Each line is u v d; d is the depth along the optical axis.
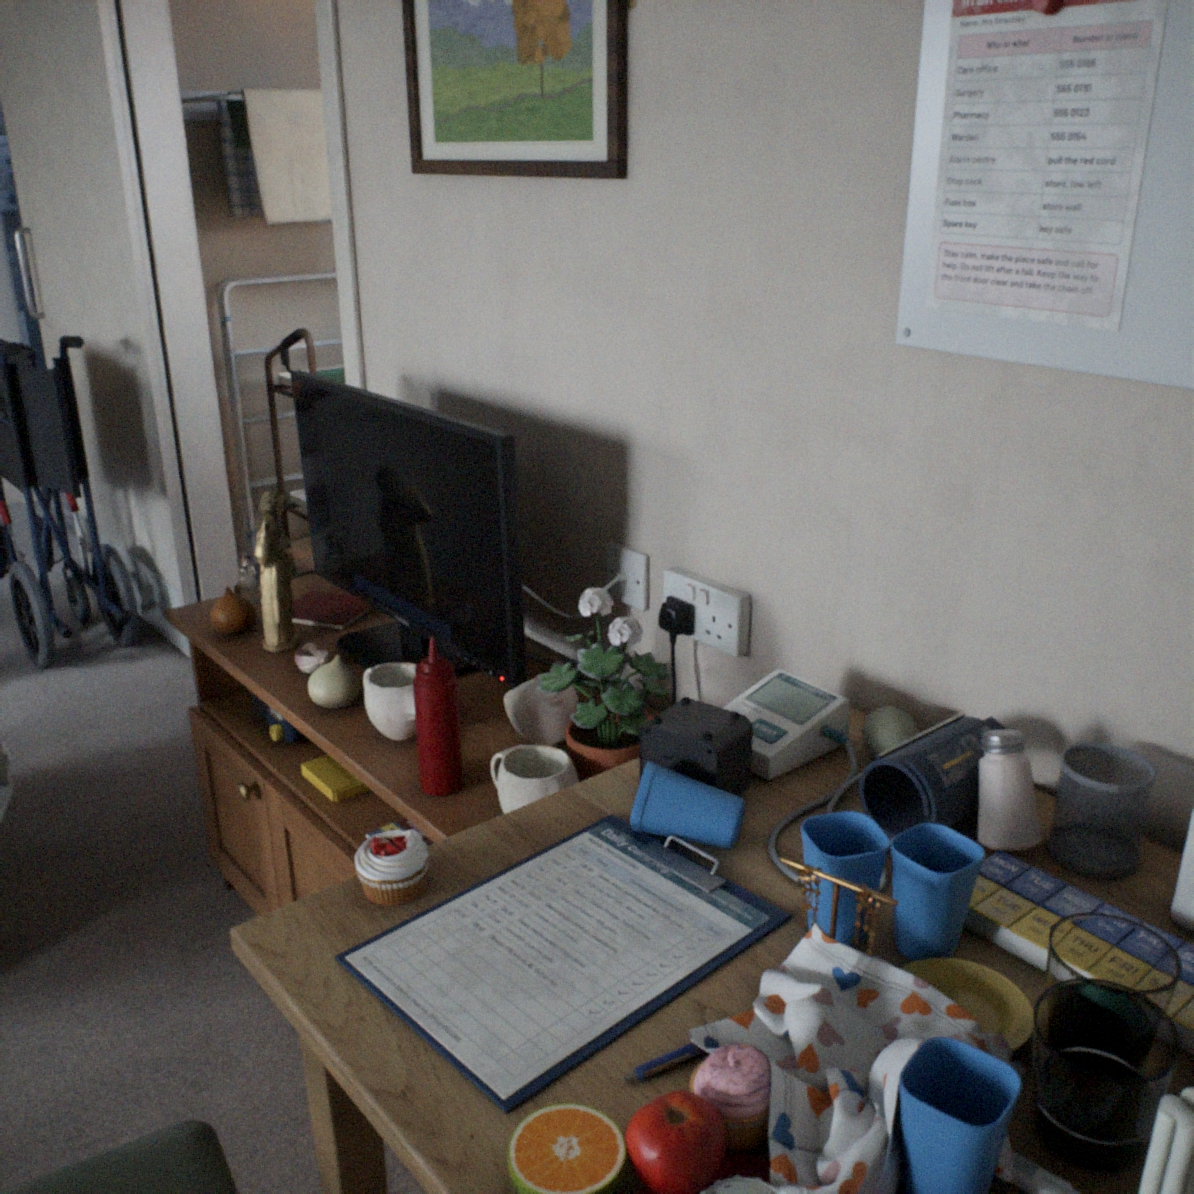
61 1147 1.687
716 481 1.506
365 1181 1.069
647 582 1.662
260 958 0.958
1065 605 1.154
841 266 1.270
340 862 1.701
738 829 1.108
